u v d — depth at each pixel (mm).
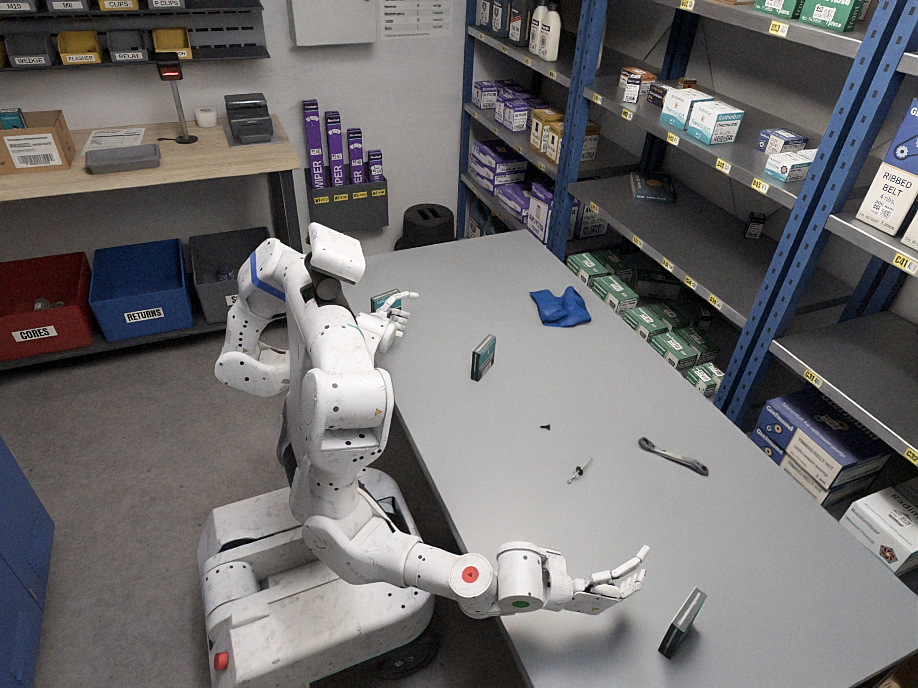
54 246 2856
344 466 1050
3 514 1637
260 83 2776
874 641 1141
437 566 1052
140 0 2422
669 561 1259
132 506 2171
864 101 1251
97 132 2591
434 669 1768
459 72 3091
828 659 1111
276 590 1544
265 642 1438
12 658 1516
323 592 1543
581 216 2720
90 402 2575
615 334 1880
